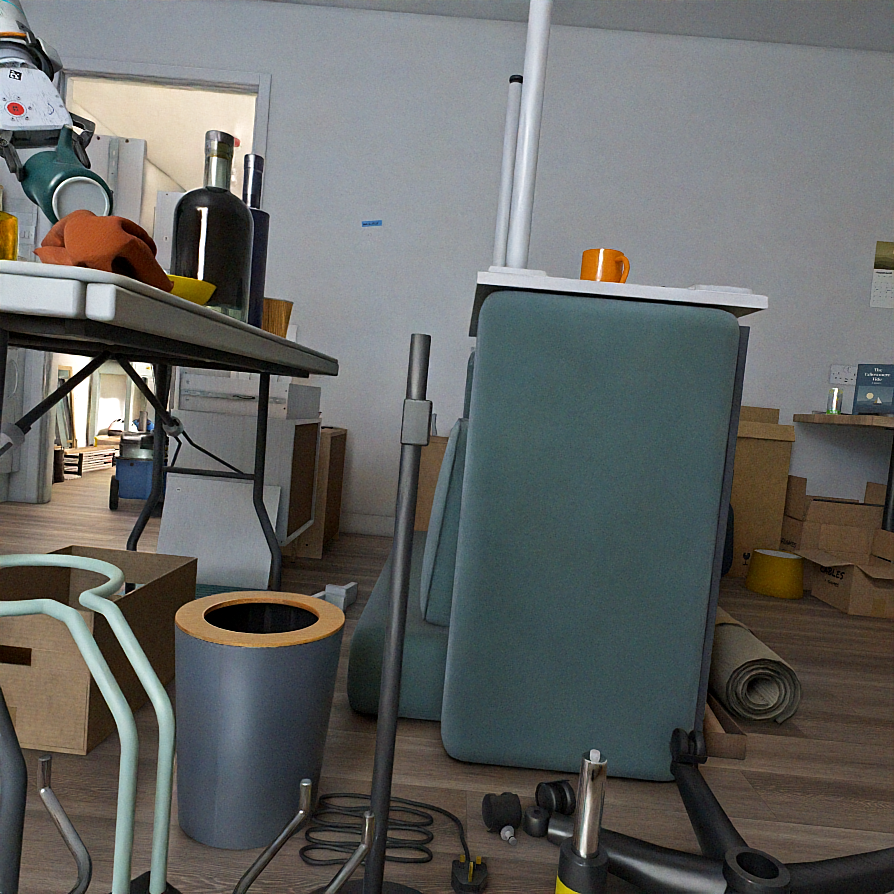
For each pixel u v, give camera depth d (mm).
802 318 3149
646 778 1226
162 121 4678
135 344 797
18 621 1153
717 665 1593
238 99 4206
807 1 2764
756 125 3101
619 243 3147
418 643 1367
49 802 563
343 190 3160
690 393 1169
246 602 1113
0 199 3114
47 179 930
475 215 3153
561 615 1198
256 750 942
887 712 1663
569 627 1199
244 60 3133
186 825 981
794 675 1519
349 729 1335
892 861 954
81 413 4896
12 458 3213
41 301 610
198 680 938
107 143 1357
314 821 1034
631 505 1183
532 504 1187
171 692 1424
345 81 3129
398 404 3215
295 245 3180
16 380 3137
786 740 1460
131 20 3134
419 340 731
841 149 3099
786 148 3104
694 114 3104
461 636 1211
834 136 3096
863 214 3114
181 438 2173
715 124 3104
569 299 1176
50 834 956
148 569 1566
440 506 1382
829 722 1573
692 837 1085
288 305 1334
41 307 610
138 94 4267
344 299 3191
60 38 3146
